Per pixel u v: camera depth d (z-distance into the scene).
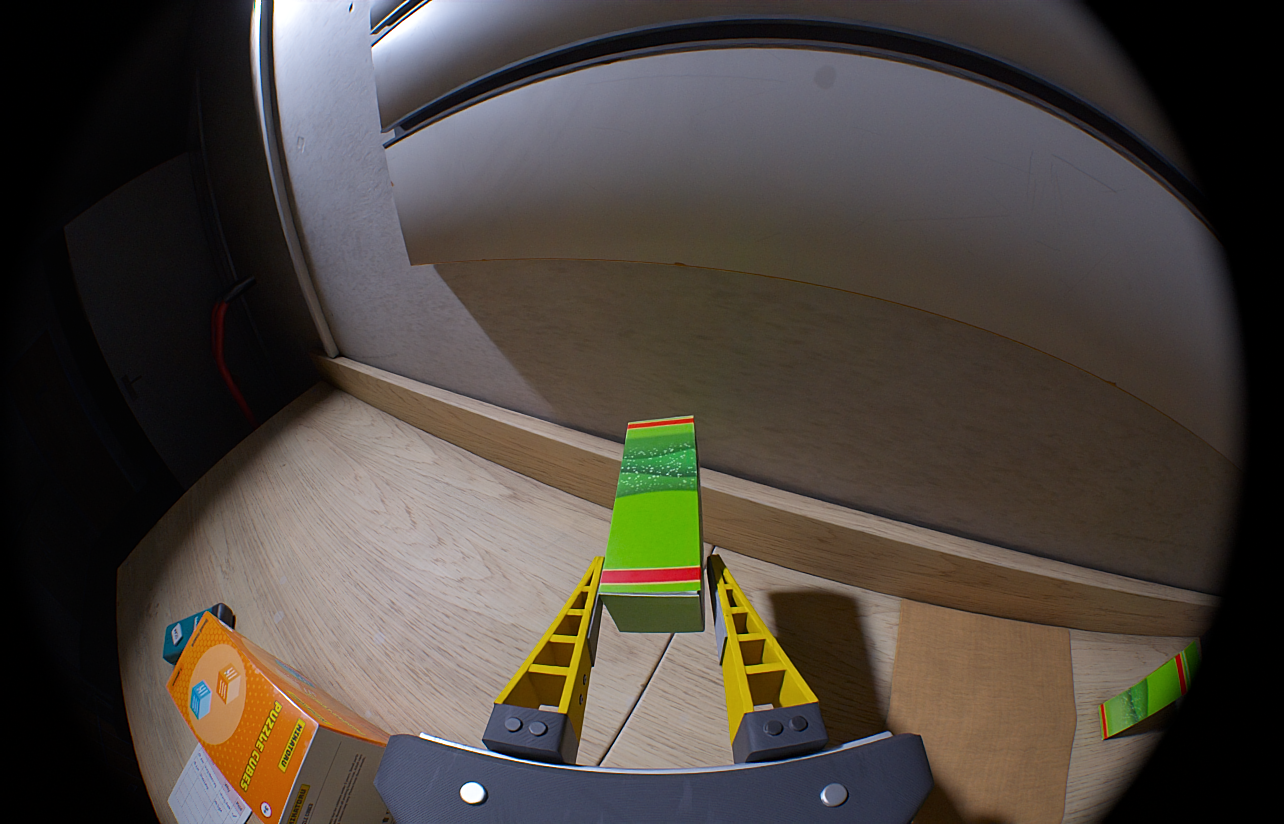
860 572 0.235
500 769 0.055
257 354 1.519
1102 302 0.066
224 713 0.080
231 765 0.058
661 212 0.166
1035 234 0.078
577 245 0.200
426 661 0.224
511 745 0.066
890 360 0.168
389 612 0.255
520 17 0.118
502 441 0.362
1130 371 0.064
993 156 0.073
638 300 0.226
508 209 0.204
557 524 0.329
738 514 0.262
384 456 0.420
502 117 0.165
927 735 0.133
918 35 0.058
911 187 0.103
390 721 0.180
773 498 0.246
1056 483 0.131
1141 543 0.081
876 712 0.164
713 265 0.171
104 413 1.163
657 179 0.156
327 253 0.381
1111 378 0.075
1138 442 0.076
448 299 0.311
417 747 0.057
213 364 1.247
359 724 0.147
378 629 0.241
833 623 0.227
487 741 0.067
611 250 0.192
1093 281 0.066
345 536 0.319
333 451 0.436
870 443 0.201
